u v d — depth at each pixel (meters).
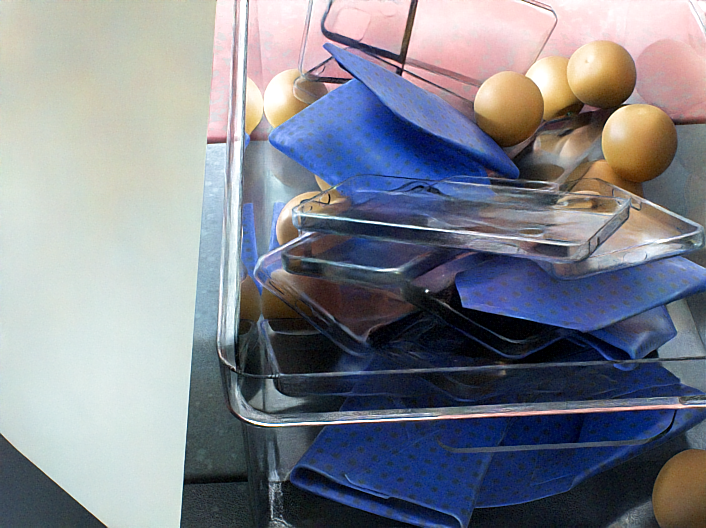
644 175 0.745
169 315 0.222
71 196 0.219
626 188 0.766
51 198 0.221
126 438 0.244
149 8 0.192
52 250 0.228
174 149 0.203
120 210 0.215
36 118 0.213
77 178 0.216
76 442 0.252
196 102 0.196
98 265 0.224
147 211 0.212
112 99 0.204
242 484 0.648
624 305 0.590
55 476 0.261
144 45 0.195
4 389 0.254
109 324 0.230
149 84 0.199
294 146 0.773
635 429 0.631
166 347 0.227
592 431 0.637
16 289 0.237
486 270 0.609
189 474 0.653
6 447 0.262
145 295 0.223
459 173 0.760
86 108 0.207
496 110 0.792
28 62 0.208
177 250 0.214
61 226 0.223
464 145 0.747
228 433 0.675
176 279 0.217
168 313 0.222
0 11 0.204
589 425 0.642
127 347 0.231
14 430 0.259
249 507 0.636
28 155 0.219
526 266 0.599
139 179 0.210
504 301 0.566
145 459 0.245
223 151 0.877
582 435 0.635
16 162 0.221
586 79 0.826
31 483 0.260
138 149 0.207
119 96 0.203
